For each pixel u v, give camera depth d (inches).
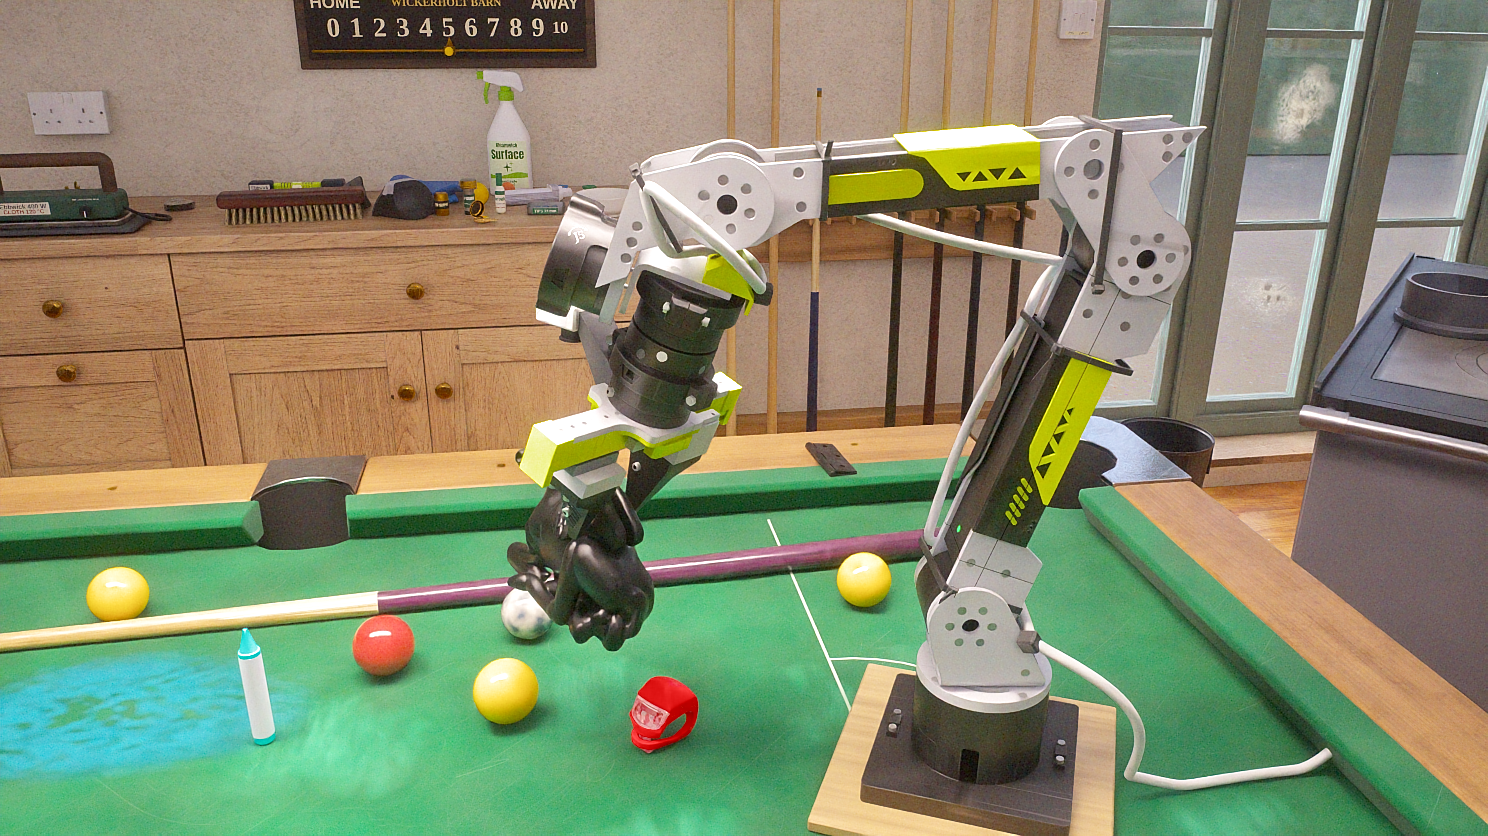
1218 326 126.31
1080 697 36.17
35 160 80.20
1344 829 30.55
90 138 92.66
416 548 44.92
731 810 31.08
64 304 81.43
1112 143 24.91
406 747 33.38
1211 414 130.12
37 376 82.92
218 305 83.46
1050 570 43.93
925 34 102.00
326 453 89.39
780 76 101.05
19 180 92.80
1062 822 29.32
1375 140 120.50
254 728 33.04
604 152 100.69
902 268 109.78
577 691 36.15
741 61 99.97
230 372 85.41
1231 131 117.12
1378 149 120.95
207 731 33.85
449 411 89.65
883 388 114.09
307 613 39.39
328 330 85.61
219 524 43.57
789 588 42.41
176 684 36.10
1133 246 25.76
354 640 36.02
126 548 43.80
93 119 90.95
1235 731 34.58
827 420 111.33
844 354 111.97
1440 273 69.20
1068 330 26.69
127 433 85.96
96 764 32.32
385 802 31.14
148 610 40.24
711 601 41.46
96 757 32.61
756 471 48.49
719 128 101.75
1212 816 31.02
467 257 85.52
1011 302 108.70
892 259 109.26
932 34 102.11
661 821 30.63
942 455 50.41
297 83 94.06
